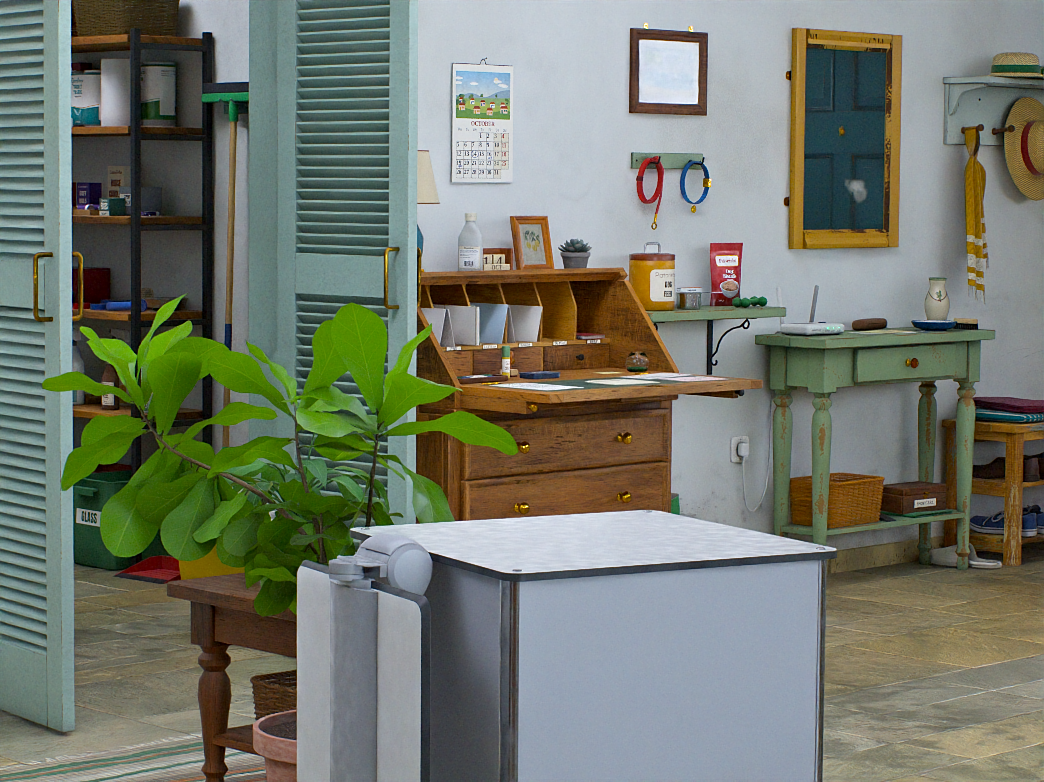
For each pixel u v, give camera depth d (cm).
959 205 937.1
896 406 919.7
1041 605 833.6
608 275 784.5
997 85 937.1
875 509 875.2
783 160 870.2
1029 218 966.6
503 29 780.0
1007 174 955.6
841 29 886.3
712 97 844.5
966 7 932.8
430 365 719.3
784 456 863.3
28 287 627.9
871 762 605.1
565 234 803.1
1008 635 777.7
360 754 307.4
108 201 898.8
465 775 309.4
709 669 311.0
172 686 688.8
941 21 923.4
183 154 913.4
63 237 615.5
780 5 864.3
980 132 939.6
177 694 678.2
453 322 752.0
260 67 732.5
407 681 299.1
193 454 527.6
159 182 924.2
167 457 515.4
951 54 928.5
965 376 900.6
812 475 854.2
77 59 956.2
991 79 912.3
